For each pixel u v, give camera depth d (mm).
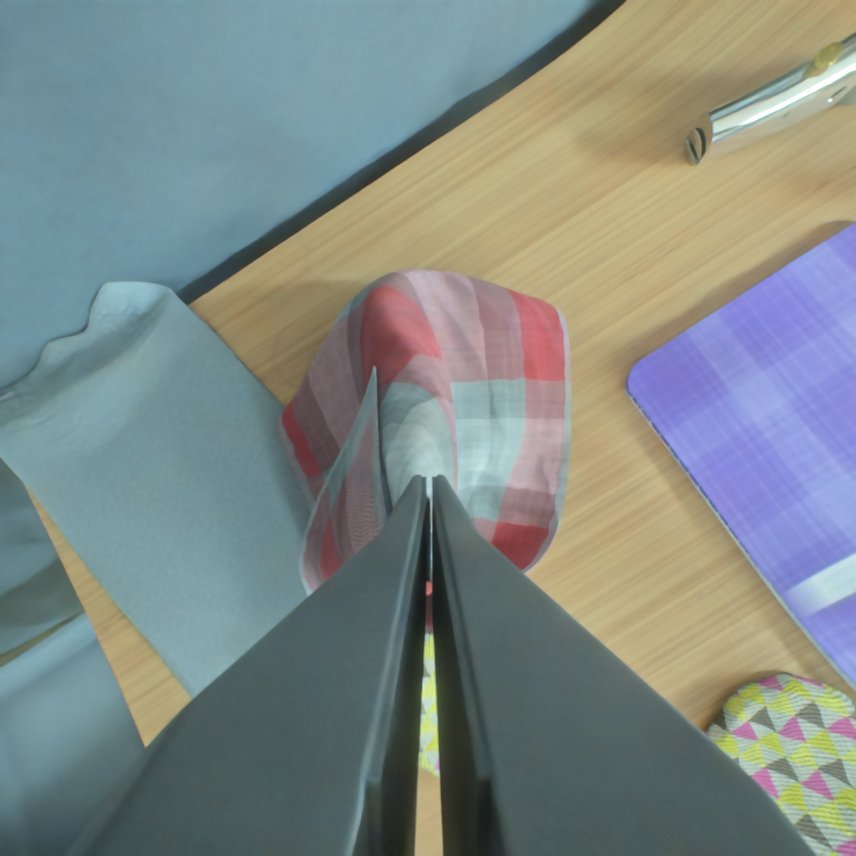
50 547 596
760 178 296
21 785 626
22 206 249
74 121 230
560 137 313
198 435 314
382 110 309
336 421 284
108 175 253
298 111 278
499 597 64
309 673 51
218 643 297
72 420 318
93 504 316
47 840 616
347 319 271
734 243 294
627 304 296
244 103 258
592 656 54
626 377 291
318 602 63
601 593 279
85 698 631
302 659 53
